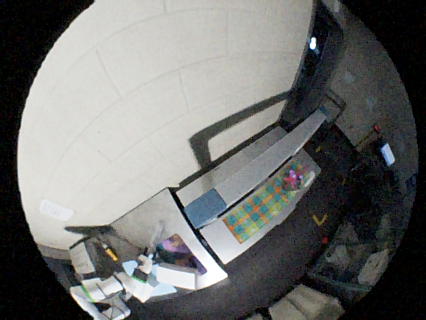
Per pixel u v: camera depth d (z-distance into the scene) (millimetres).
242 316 708
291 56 517
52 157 148
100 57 132
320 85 1459
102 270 457
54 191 187
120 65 196
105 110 259
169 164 699
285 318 334
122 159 443
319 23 1373
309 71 2015
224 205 319
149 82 300
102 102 234
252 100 697
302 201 1501
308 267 953
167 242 680
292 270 1041
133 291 288
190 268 584
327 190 1527
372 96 759
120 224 716
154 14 125
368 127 1184
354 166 1542
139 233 699
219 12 194
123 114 318
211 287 1025
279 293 873
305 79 3289
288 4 161
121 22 90
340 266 644
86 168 318
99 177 400
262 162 374
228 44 325
